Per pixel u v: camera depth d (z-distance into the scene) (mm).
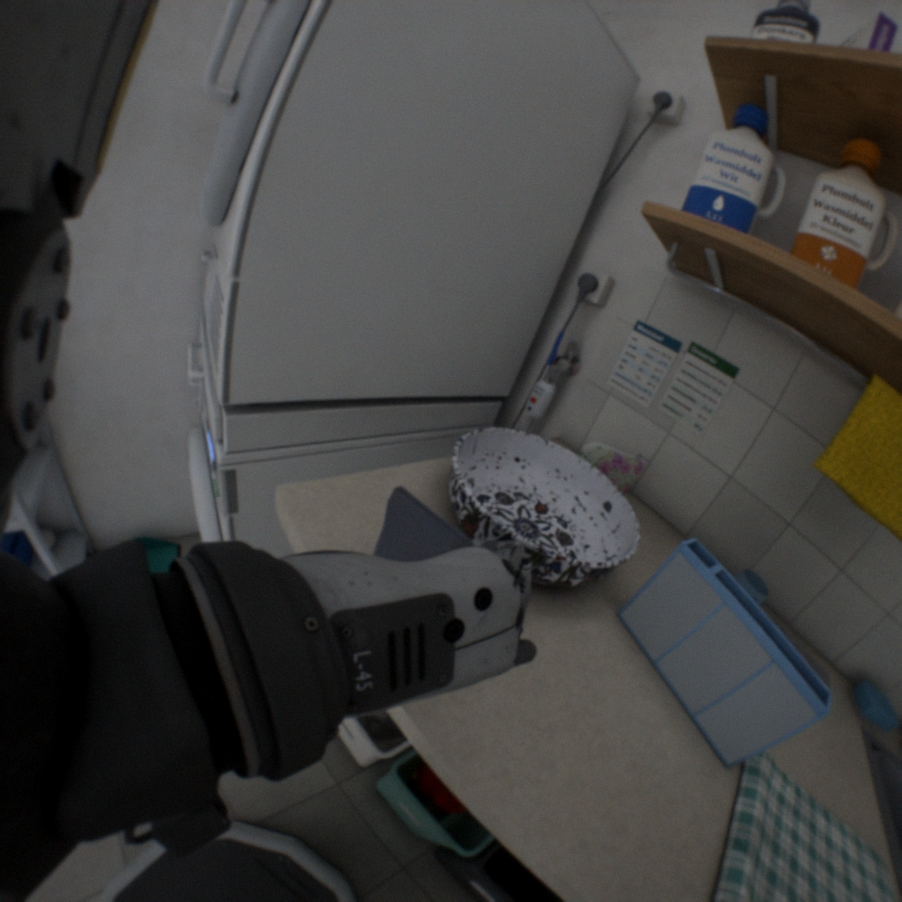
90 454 665
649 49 427
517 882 349
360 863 427
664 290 574
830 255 261
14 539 484
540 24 272
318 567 87
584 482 516
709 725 226
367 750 538
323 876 292
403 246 421
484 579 112
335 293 401
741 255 313
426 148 345
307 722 51
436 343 565
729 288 469
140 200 465
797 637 401
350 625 79
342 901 259
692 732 231
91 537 750
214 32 312
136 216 481
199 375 502
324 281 382
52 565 444
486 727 213
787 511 448
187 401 851
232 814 414
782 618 441
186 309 713
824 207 248
